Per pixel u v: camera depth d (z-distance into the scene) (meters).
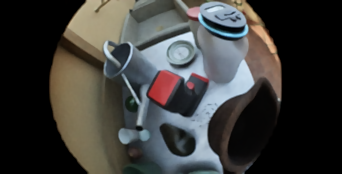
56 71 0.139
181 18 0.611
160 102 0.115
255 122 0.137
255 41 0.930
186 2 0.884
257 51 0.897
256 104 0.114
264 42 0.832
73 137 0.155
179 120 0.269
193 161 0.215
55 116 0.101
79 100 0.236
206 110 0.250
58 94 0.145
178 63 0.293
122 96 0.364
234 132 0.193
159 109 0.299
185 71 0.304
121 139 0.263
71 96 0.205
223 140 0.075
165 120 0.282
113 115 0.291
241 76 0.234
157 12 0.710
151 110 0.307
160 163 0.244
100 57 0.316
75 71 0.237
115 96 0.328
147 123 0.299
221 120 0.107
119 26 0.561
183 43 0.320
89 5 0.244
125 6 0.683
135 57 0.235
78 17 0.199
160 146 0.263
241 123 0.192
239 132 0.186
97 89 0.331
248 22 1.005
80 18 0.219
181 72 0.307
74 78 0.230
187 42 0.310
